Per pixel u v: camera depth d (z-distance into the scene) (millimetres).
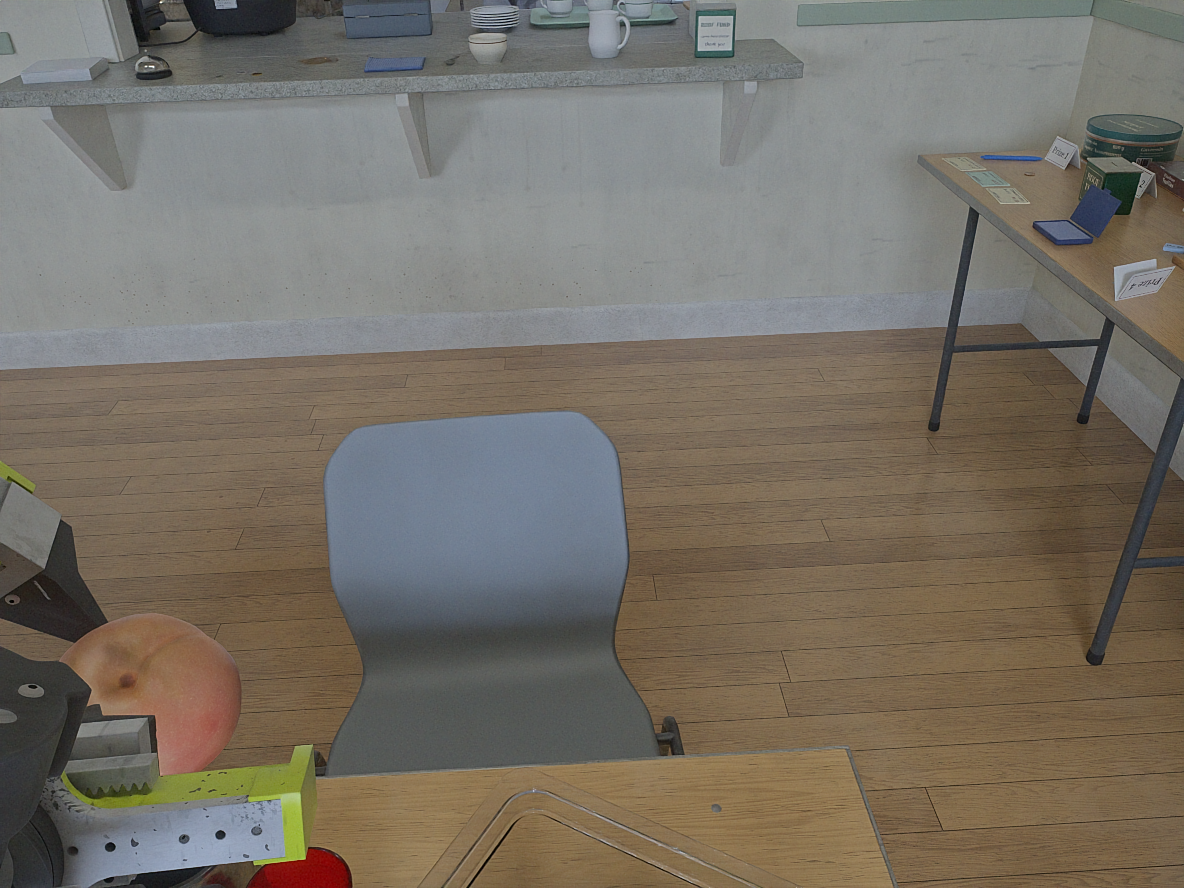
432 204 2873
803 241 2994
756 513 2304
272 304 3013
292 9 2958
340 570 1222
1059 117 2833
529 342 3110
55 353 3045
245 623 2018
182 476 2506
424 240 2930
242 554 2219
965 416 2665
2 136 2709
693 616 2001
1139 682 1815
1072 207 2006
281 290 2991
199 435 2683
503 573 1249
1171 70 2369
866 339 3092
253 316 3031
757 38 2675
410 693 1249
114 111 2689
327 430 2688
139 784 284
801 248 3006
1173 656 1870
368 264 2961
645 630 1969
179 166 2777
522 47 2655
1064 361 2906
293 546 2239
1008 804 1593
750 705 1791
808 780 771
